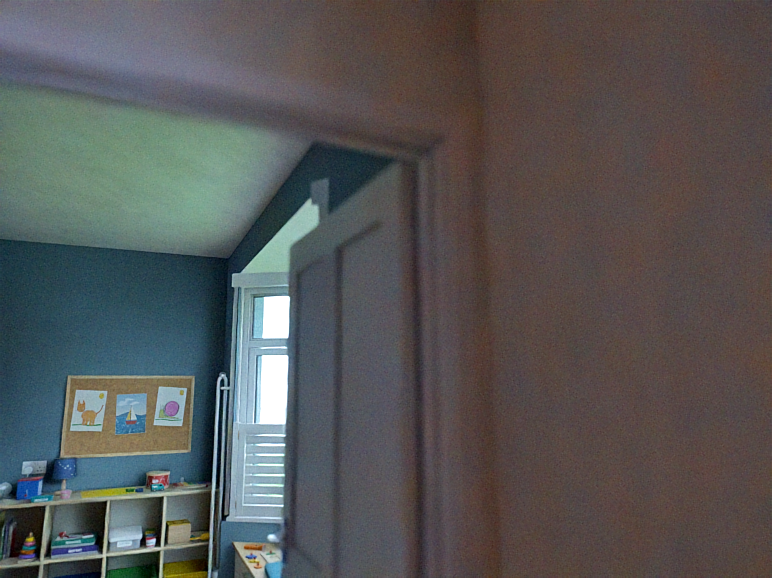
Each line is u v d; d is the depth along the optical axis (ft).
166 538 13.140
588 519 2.862
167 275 14.889
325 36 3.643
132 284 14.496
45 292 13.654
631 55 2.809
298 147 8.394
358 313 4.793
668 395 2.483
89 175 9.455
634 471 2.622
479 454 3.602
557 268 3.203
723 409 2.247
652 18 2.704
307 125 3.658
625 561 2.634
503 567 3.471
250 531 12.491
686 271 2.442
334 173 7.193
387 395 4.076
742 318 2.202
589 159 3.029
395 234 4.153
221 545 12.544
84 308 13.947
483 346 3.751
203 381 14.822
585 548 2.867
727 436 2.225
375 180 4.563
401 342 3.949
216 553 12.848
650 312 2.600
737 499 2.172
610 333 2.812
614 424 2.749
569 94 3.210
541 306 3.309
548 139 3.353
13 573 12.419
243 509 12.472
